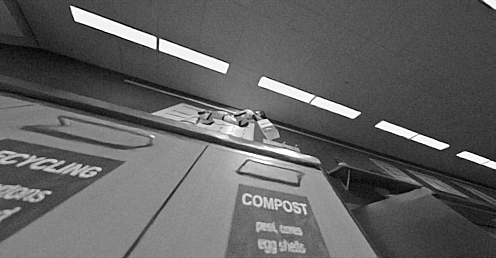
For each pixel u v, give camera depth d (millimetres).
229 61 1806
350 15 1453
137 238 153
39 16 1557
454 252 452
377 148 2854
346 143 2656
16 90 300
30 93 304
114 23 1580
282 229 214
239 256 165
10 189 151
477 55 1658
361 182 1359
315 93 2069
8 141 197
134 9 1485
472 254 425
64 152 209
